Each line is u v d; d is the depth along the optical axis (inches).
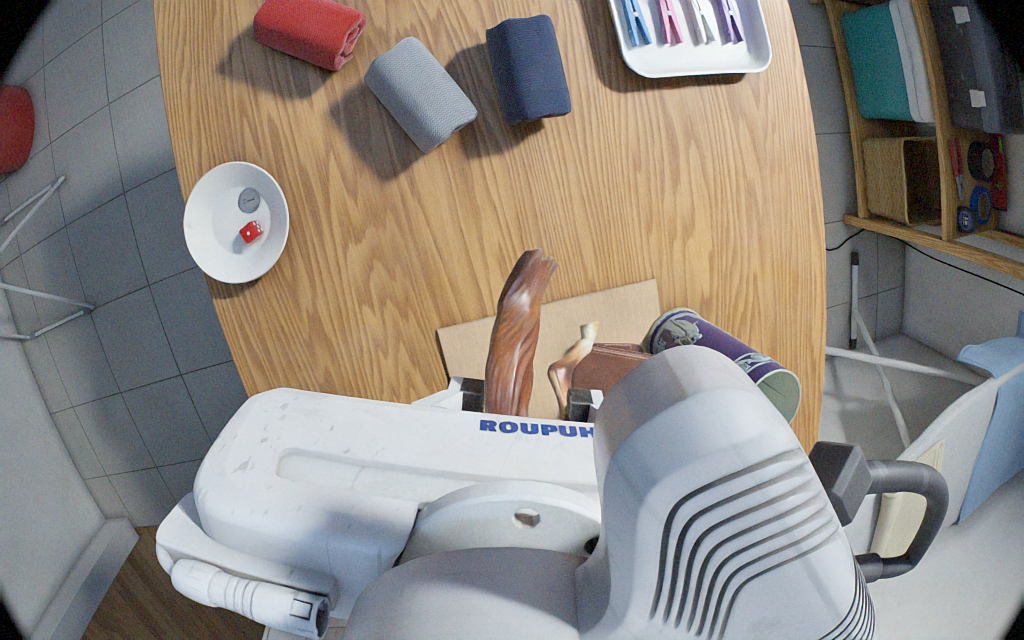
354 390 18.96
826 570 2.42
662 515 2.29
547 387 19.65
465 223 17.40
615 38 15.68
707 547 2.36
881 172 47.32
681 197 17.91
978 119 29.99
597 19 15.37
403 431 6.17
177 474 57.80
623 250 18.36
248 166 14.86
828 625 2.61
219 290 17.00
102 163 43.33
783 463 2.20
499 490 4.46
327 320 17.94
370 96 15.51
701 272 18.99
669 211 18.05
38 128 39.35
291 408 6.32
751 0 14.80
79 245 45.93
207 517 4.38
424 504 4.92
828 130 52.36
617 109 16.59
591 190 17.50
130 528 59.23
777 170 17.91
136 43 39.18
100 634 68.91
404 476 5.48
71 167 42.45
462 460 5.74
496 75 14.70
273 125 15.34
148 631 68.61
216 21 13.55
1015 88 26.35
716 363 2.53
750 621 2.60
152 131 43.48
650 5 15.17
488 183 17.03
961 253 36.71
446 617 2.84
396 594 3.21
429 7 14.64
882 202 48.81
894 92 40.20
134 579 63.74
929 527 4.10
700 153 17.41
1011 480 30.44
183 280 49.81
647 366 2.74
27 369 48.79
